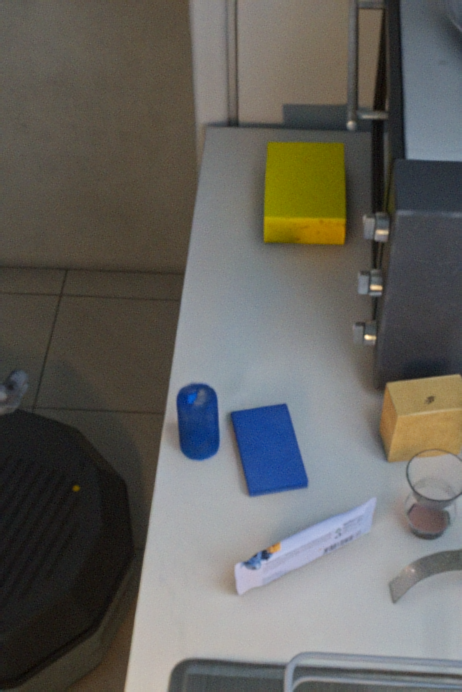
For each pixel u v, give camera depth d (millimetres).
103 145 2420
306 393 1302
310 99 1591
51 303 2641
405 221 1085
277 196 1452
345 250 1453
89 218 2583
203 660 1087
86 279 2690
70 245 2652
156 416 2423
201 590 1140
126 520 2023
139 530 2240
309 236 1451
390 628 1111
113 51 2240
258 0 1479
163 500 1210
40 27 2210
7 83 2316
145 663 1090
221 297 1402
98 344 2557
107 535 1947
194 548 1171
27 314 2619
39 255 2685
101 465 2051
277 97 1593
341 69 1550
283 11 1489
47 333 2580
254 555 1105
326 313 1382
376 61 1537
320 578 1147
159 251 2647
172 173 2465
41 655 1854
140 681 1078
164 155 2429
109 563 1943
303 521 1191
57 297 2653
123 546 1974
